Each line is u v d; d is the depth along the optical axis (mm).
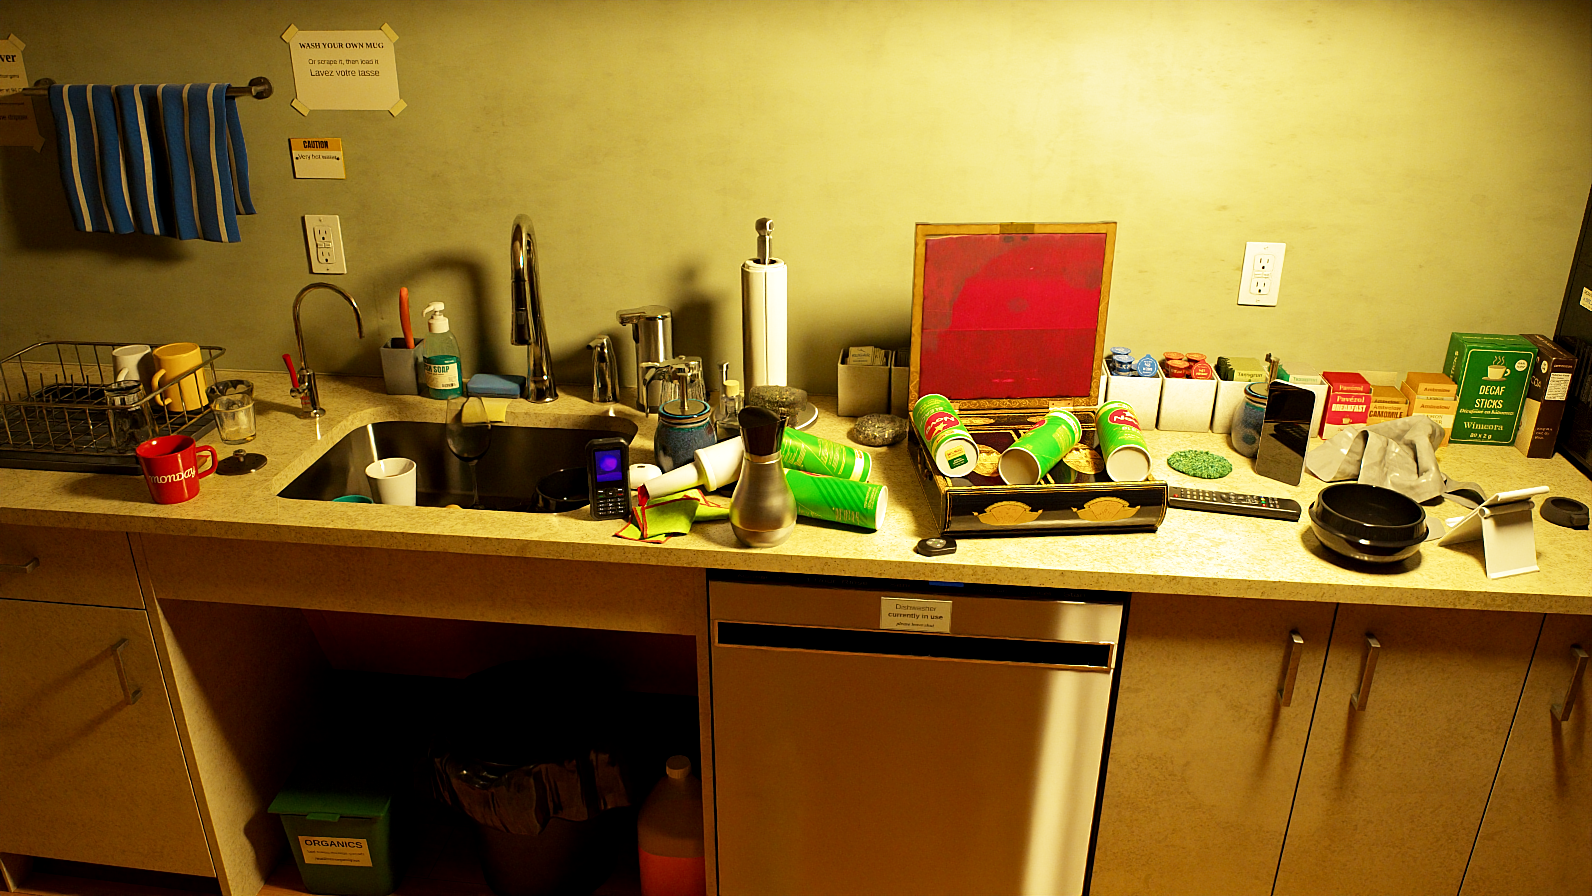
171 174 2160
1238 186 2039
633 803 2121
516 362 2319
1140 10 1944
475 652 2398
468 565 1796
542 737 2355
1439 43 1911
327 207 2234
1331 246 2061
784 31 2019
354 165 2195
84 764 2049
